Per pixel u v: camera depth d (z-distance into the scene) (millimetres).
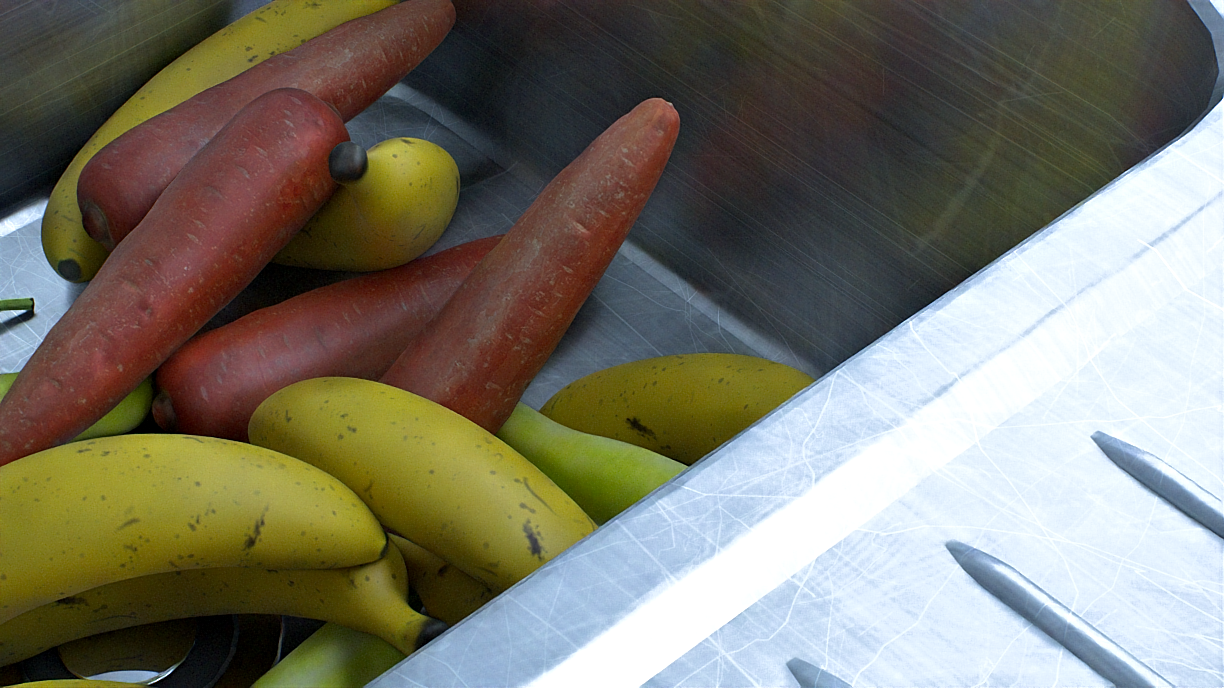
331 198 808
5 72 842
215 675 727
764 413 714
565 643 475
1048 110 687
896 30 719
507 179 890
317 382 720
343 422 694
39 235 867
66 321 760
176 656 729
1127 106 663
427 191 751
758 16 762
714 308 840
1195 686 476
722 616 487
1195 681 477
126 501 658
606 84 837
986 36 693
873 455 512
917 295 763
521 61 868
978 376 528
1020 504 510
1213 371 538
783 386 720
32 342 829
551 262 723
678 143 821
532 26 854
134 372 762
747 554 494
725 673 478
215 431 767
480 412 735
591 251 724
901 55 722
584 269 726
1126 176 576
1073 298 545
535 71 865
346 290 794
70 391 751
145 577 716
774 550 496
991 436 524
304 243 825
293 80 831
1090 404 531
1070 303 544
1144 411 529
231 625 741
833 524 503
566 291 727
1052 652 482
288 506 667
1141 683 474
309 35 876
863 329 789
